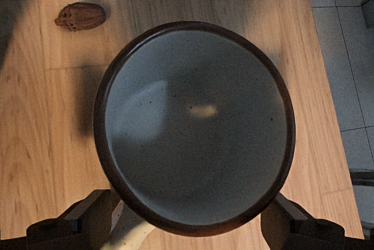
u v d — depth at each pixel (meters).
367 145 1.258
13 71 0.175
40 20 0.184
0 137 0.167
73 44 0.187
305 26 0.234
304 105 0.221
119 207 0.161
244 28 0.220
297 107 0.219
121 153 0.175
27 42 0.180
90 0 0.195
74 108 0.180
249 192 0.125
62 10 0.178
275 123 0.131
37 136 0.172
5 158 0.166
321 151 0.218
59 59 0.183
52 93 0.179
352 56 1.323
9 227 0.161
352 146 1.238
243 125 0.165
